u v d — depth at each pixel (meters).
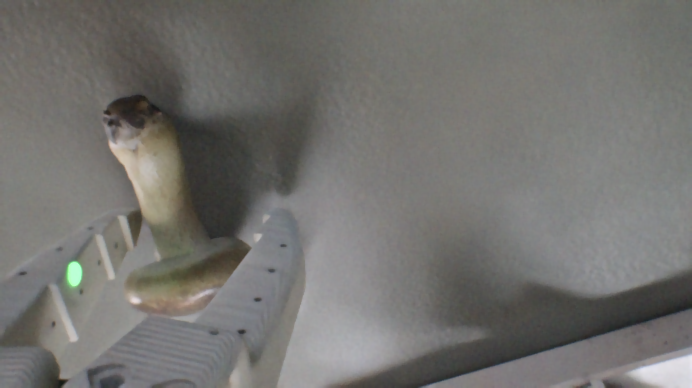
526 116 0.136
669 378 0.159
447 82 0.132
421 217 0.152
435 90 0.133
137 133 0.123
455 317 0.171
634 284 0.162
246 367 0.084
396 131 0.139
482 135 0.139
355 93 0.134
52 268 0.114
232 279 0.111
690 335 0.157
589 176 0.144
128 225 0.137
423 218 0.152
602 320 0.170
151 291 0.129
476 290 0.165
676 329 0.161
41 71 0.133
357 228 0.155
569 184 0.145
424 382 0.187
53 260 0.117
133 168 0.128
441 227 0.154
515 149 0.141
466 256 0.159
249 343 0.093
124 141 0.123
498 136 0.139
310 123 0.139
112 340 0.181
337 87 0.133
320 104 0.136
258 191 0.150
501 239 0.155
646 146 0.139
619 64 0.128
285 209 0.142
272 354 0.100
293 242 0.125
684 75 0.129
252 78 0.133
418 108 0.136
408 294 0.167
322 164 0.145
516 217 0.151
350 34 0.127
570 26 0.124
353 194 0.149
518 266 0.160
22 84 0.135
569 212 0.150
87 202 0.153
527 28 0.125
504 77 0.131
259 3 0.124
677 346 0.156
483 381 0.177
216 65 0.131
